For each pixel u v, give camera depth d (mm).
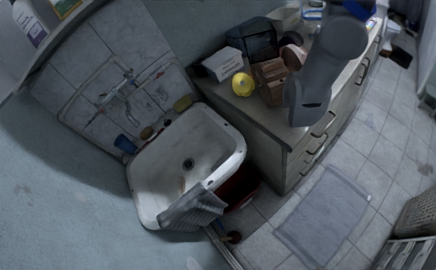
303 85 261
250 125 547
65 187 318
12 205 116
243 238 1013
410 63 1104
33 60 225
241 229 1056
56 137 393
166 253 499
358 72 592
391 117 1001
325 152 1134
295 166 642
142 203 547
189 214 506
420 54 960
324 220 875
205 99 899
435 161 568
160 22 531
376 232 656
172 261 484
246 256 931
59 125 440
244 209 1134
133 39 503
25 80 237
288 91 334
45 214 199
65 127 473
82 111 516
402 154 811
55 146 367
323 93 252
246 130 634
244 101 524
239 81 493
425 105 764
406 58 1160
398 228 531
